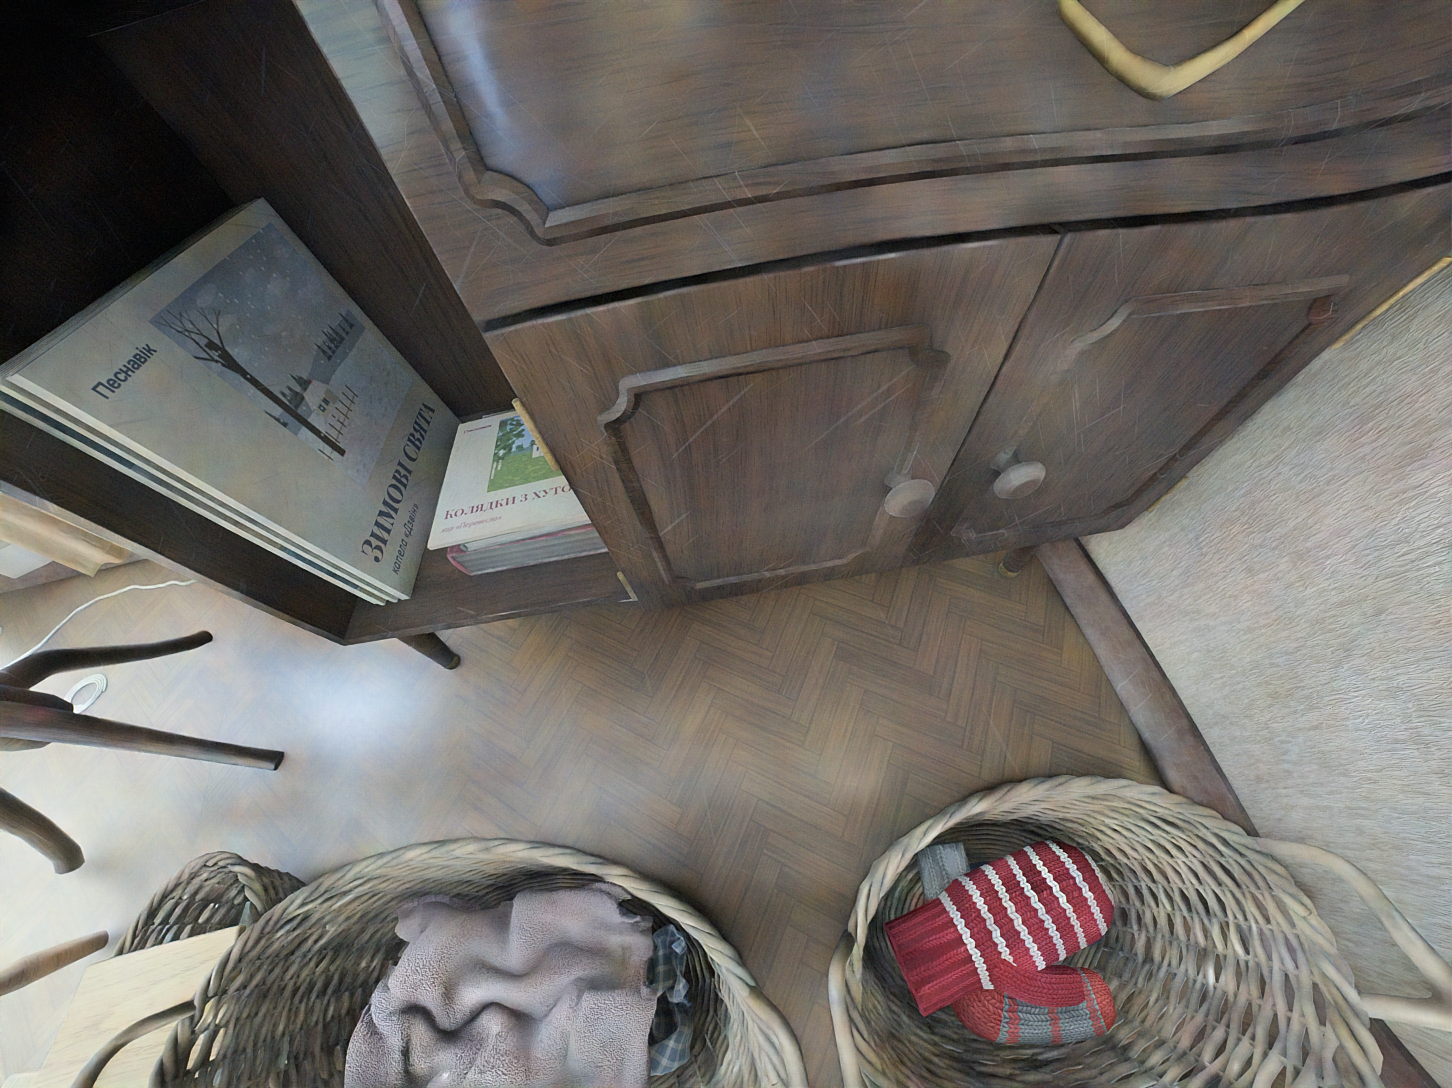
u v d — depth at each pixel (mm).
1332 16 109
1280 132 128
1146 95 110
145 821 529
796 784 463
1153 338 209
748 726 503
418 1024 289
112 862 503
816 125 128
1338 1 107
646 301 173
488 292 162
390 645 632
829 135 131
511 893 436
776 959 383
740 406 226
